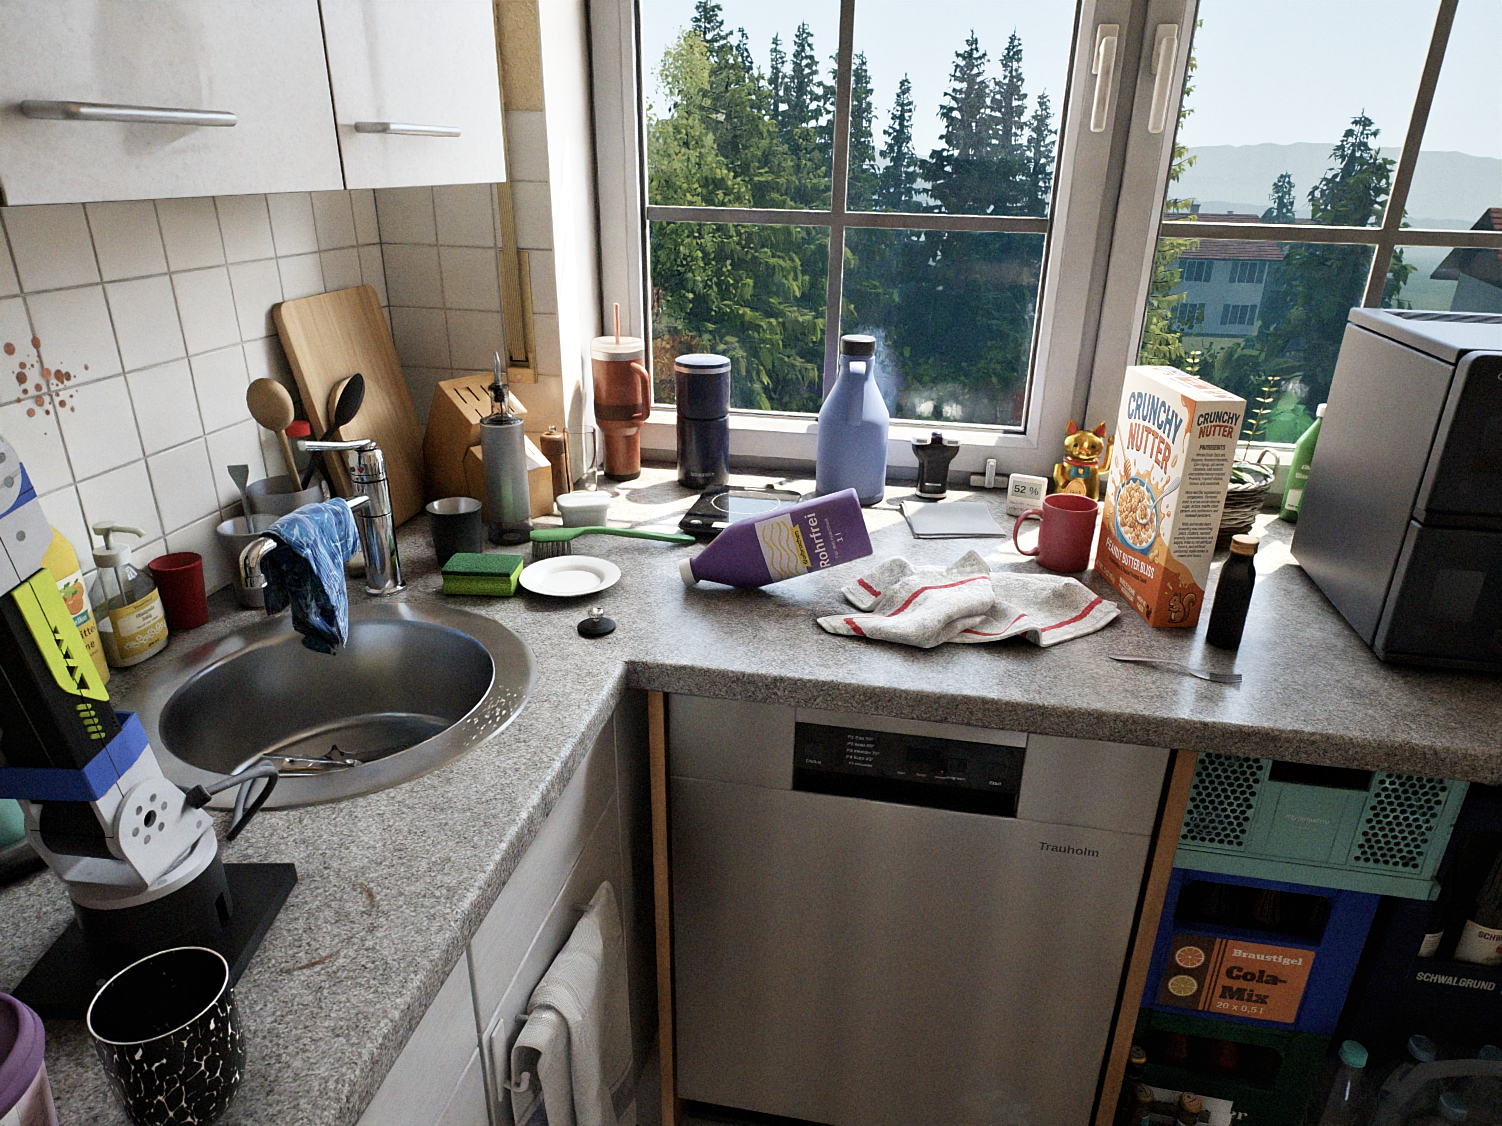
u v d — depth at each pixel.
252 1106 0.612
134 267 1.142
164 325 1.194
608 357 1.687
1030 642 1.225
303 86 0.921
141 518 1.185
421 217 1.599
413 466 1.609
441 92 1.167
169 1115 0.563
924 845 1.209
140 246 1.148
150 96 0.749
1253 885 1.292
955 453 1.701
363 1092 0.645
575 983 0.988
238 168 0.847
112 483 1.138
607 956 1.112
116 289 1.120
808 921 1.289
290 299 1.420
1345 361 1.342
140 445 1.176
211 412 1.285
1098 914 1.203
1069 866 1.183
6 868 0.784
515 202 1.563
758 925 1.308
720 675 1.143
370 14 1.015
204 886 0.703
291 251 1.413
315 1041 0.658
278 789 0.909
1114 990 1.244
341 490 1.468
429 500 1.659
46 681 0.571
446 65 1.173
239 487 1.238
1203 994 1.375
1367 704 1.101
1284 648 1.224
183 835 0.696
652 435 1.876
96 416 1.109
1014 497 1.647
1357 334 1.312
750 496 1.669
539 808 0.916
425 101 1.134
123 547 1.103
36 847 0.648
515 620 1.253
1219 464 1.186
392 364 1.620
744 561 1.316
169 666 1.118
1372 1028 1.402
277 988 0.698
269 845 0.841
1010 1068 1.327
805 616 1.281
